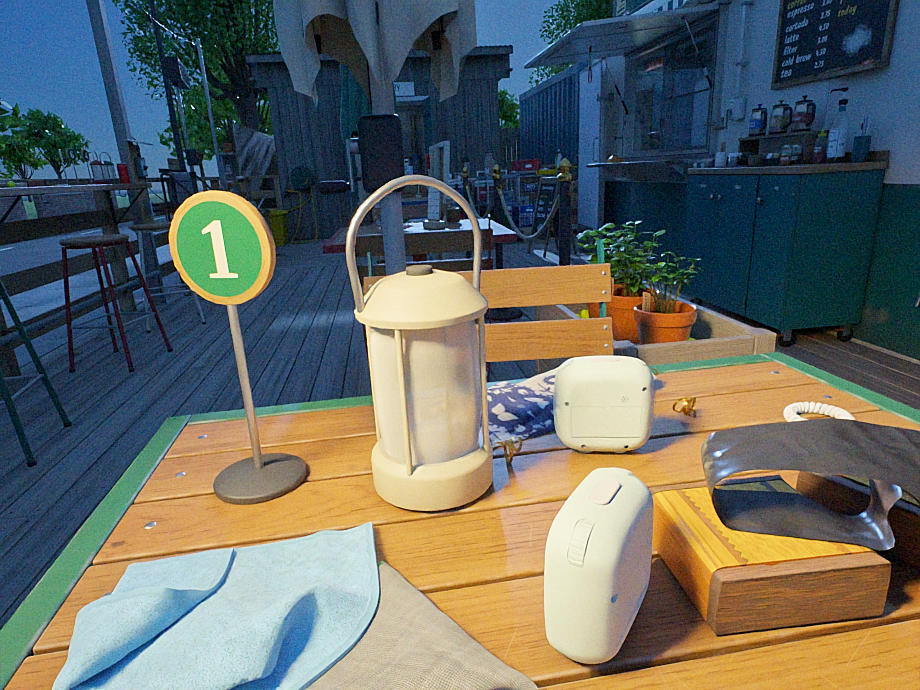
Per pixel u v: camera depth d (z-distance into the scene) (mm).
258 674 253
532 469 452
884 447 305
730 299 3259
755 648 284
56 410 2659
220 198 388
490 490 426
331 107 8850
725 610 280
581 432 456
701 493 344
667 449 471
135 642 280
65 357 3487
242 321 4144
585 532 247
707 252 3450
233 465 469
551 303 976
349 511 409
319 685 259
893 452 302
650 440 488
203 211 393
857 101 2836
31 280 3413
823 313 2876
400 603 304
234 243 395
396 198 1265
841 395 556
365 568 333
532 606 311
